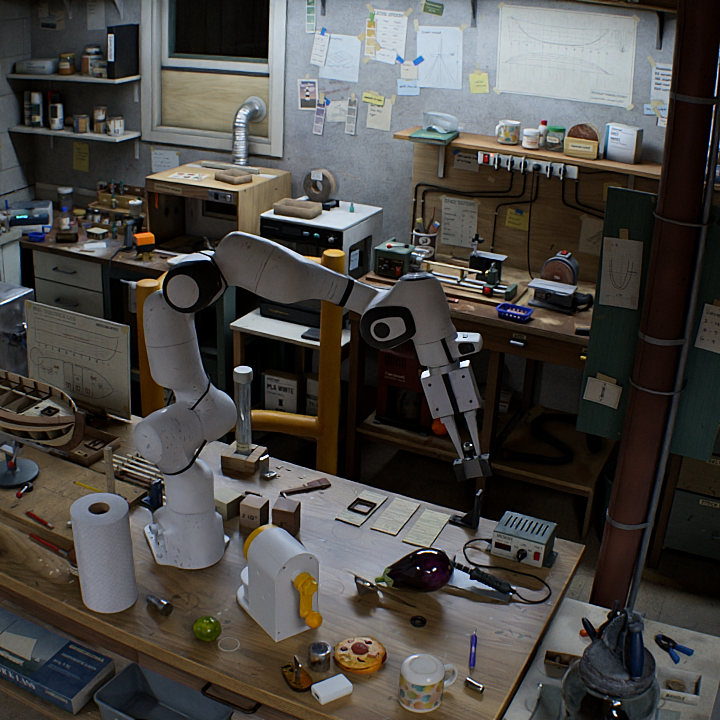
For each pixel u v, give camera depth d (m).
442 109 3.901
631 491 2.038
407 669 1.718
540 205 3.829
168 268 4.034
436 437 3.844
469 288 3.647
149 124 4.562
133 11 4.397
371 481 4.046
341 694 1.753
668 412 1.986
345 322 3.948
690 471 3.280
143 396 3.176
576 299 3.518
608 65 3.531
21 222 4.387
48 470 2.435
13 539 2.163
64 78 4.469
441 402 1.925
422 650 1.896
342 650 1.850
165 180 4.063
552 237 3.853
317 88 4.114
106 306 4.267
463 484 4.052
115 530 1.879
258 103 4.301
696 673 1.815
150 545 2.176
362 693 1.770
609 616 1.591
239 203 3.940
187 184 4.018
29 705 2.417
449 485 4.040
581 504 3.927
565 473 3.611
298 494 2.436
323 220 3.833
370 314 1.872
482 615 2.008
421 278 1.868
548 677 1.851
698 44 1.661
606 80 3.555
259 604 1.919
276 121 4.248
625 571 2.123
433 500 3.925
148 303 1.941
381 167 4.115
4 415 2.197
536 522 2.224
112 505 1.925
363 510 2.381
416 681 1.697
